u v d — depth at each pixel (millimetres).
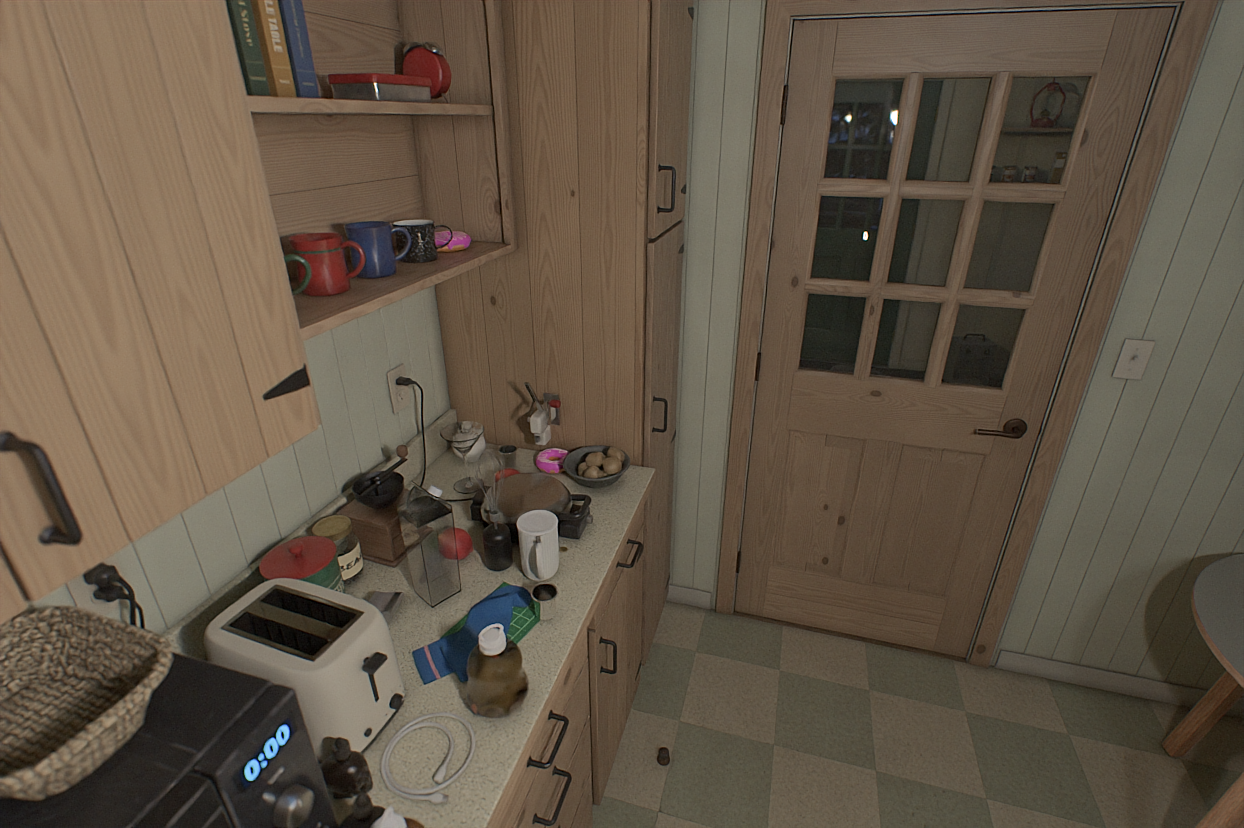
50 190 522
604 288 1549
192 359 665
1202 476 1778
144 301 609
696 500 2300
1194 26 1389
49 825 571
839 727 2005
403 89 1161
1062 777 1852
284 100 861
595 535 1443
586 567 1340
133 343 603
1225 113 1446
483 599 1243
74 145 535
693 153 1811
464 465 1733
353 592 1268
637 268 1504
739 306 1957
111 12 550
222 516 1123
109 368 585
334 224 1288
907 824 1728
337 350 1357
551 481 1484
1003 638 2173
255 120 1078
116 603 951
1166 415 1740
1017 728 2002
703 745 1946
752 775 1857
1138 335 1680
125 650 694
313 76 934
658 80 1350
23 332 516
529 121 1434
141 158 590
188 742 648
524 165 1479
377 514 1328
